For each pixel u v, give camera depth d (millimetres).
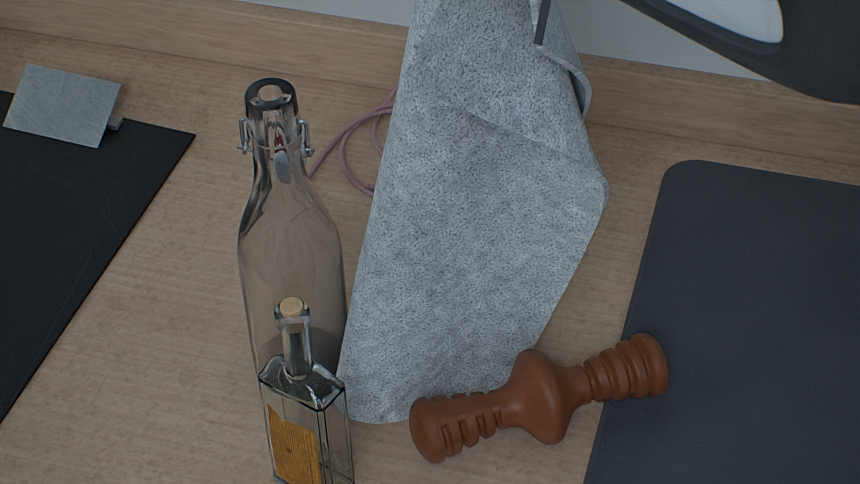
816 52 427
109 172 1319
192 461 1115
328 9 1366
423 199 994
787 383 1146
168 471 1110
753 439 1112
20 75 1416
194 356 1182
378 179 1010
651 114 1326
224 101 1384
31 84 1370
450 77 854
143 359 1182
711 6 455
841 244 1240
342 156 1325
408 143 969
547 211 1029
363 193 1299
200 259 1252
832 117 1277
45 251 1258
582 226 1029
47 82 1368
